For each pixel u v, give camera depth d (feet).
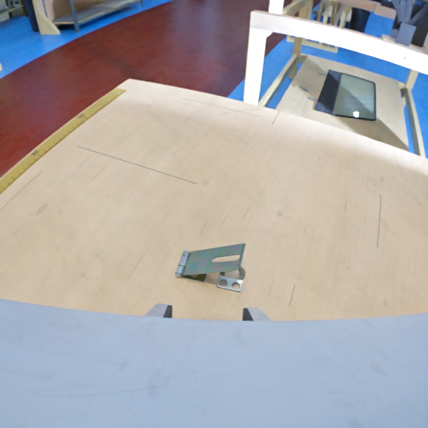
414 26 3.026
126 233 0.980
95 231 0.981
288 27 3.647
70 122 1.414
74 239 0.956
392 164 1.263
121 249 0.938
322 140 1.354
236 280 0.869
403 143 4.822
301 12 6.666
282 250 0.949
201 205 1.068
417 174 1.227
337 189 1.139
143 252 0.933
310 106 5.448
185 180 1.149
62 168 1.190
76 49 9.900
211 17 12.691
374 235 0.993
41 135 6.127
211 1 15.481
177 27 11.430
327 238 0.983
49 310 0.170
